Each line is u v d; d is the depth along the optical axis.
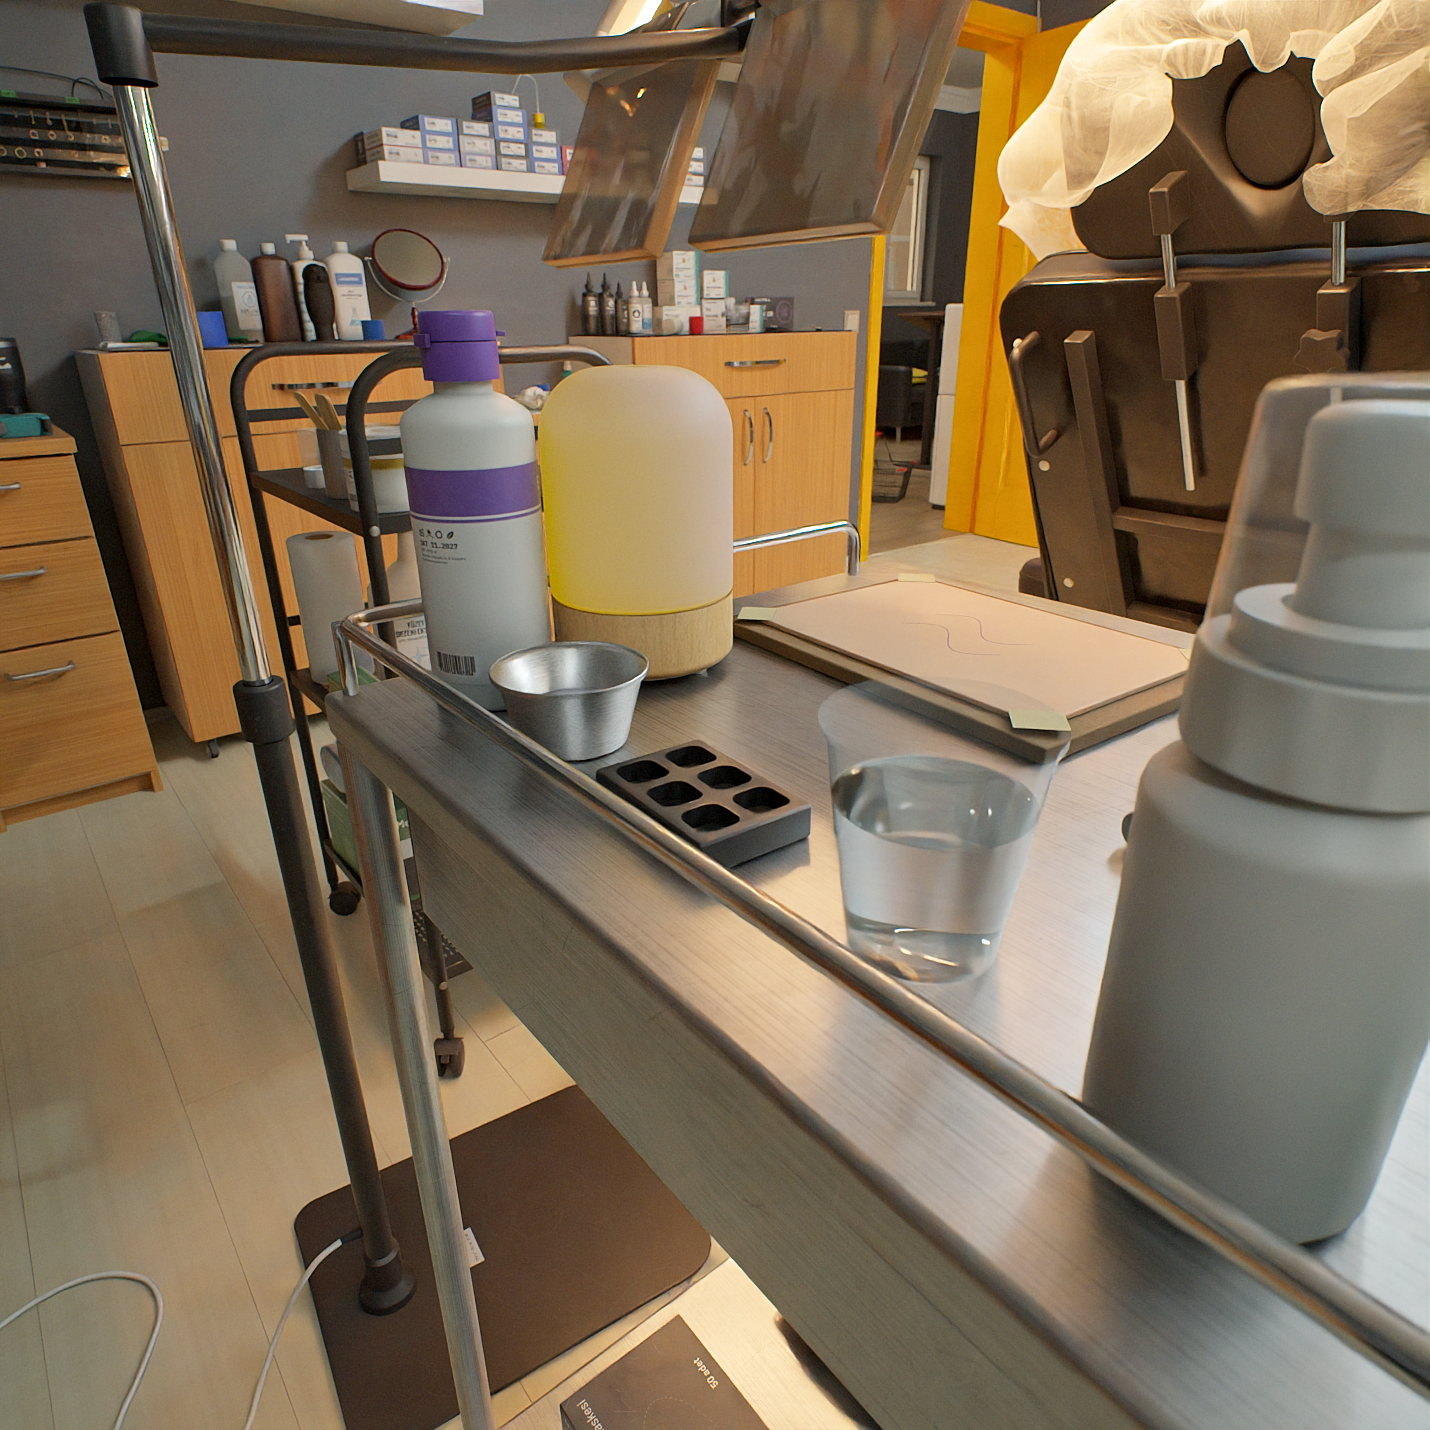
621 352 2.779
